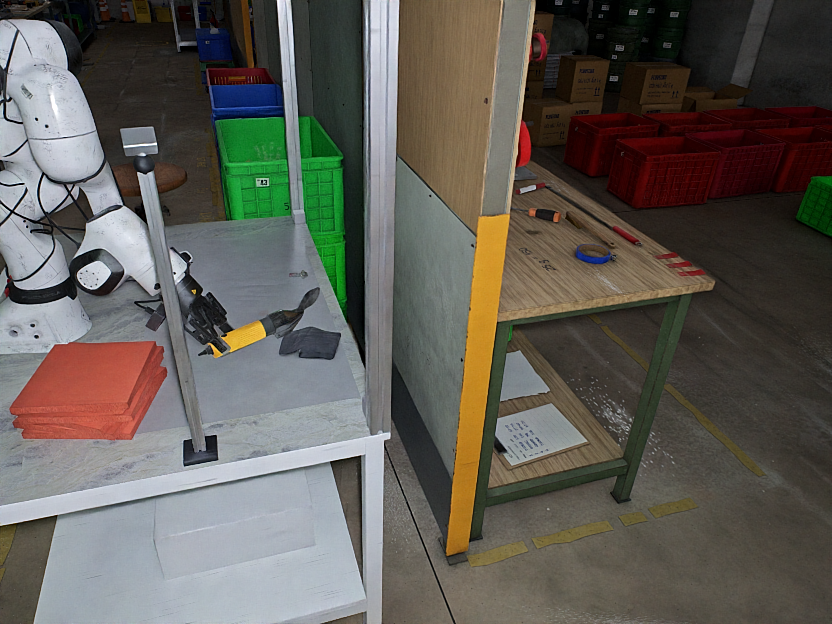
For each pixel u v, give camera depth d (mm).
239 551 1501
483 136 1192
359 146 2202
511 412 2150
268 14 4333
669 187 4333
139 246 1141
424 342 1751
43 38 1047
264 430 1179
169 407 1225
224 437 1159
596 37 8574
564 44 7639
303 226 2015
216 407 1230
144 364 1196
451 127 1343
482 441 1671
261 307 1566
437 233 1523
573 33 7623
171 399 1246
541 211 1893
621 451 2004
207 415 1209
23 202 1236
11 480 1050
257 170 2128
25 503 1016
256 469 1145
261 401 1251
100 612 1402
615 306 1575
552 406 2180
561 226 1863
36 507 1038
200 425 1080
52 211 1304
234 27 8260
